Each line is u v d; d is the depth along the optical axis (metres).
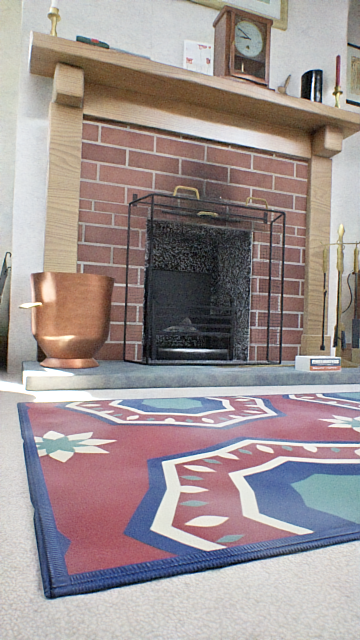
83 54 1.498
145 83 1.654
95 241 1.677
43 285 1.356
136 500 0.466
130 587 0.323
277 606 0.306
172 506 0.454
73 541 0.374
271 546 0.377
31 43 1.441
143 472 0.554
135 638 0.270
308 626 0.286
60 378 1.223
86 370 1.349
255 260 1.922
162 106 1.750
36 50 1.472
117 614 0.292
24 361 1.569
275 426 0.839
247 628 0.283
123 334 1.713
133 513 0.434
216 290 2.239
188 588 0.324
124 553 0.358
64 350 1.373
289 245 1.985
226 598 0.313
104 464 0.580
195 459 0.616
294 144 1.970
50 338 1.354
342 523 0.427
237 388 1.386
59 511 0.432
